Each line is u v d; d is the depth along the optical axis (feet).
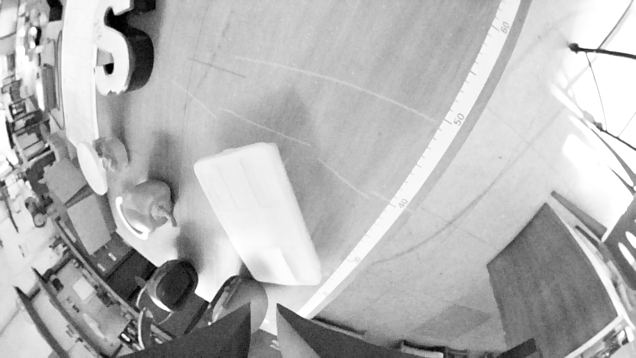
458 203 3.318
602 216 2.168
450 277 4.111
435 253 3.913
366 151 0.669
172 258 1.391
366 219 0.784
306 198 0.808
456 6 0.395
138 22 0.620
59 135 1.306
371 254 0.858
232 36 0.594
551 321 1.542
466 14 0.396
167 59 0.680
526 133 2.424
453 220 3.486
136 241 1.510
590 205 2.274
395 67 0.532
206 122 0.768
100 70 0.629
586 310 1.023
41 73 0.812
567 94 1.822
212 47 0.625
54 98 1.075
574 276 1.520
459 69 0.479
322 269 0.973
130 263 4.901
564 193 2.492
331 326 5.761
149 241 1.401
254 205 0.893
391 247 4.108
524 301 2.288
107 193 1.323
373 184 0.714
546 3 1.309
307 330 0.206
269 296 1.225
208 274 1.317
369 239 0.822
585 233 2.243
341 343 0.170
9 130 4.405
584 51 1.124
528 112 2.275
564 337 1.149
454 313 4.684
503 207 3.079
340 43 0.539
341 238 0.856
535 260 2.479
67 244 3.771
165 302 1.036
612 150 1.310
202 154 0.844
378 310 5.234
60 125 1.217
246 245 1.034
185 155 0.873
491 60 0.432
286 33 0.558
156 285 1.053
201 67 0.668
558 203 2.618
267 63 0.615
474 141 2.796
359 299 5.157
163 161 0.933
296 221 0.873
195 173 0.905
